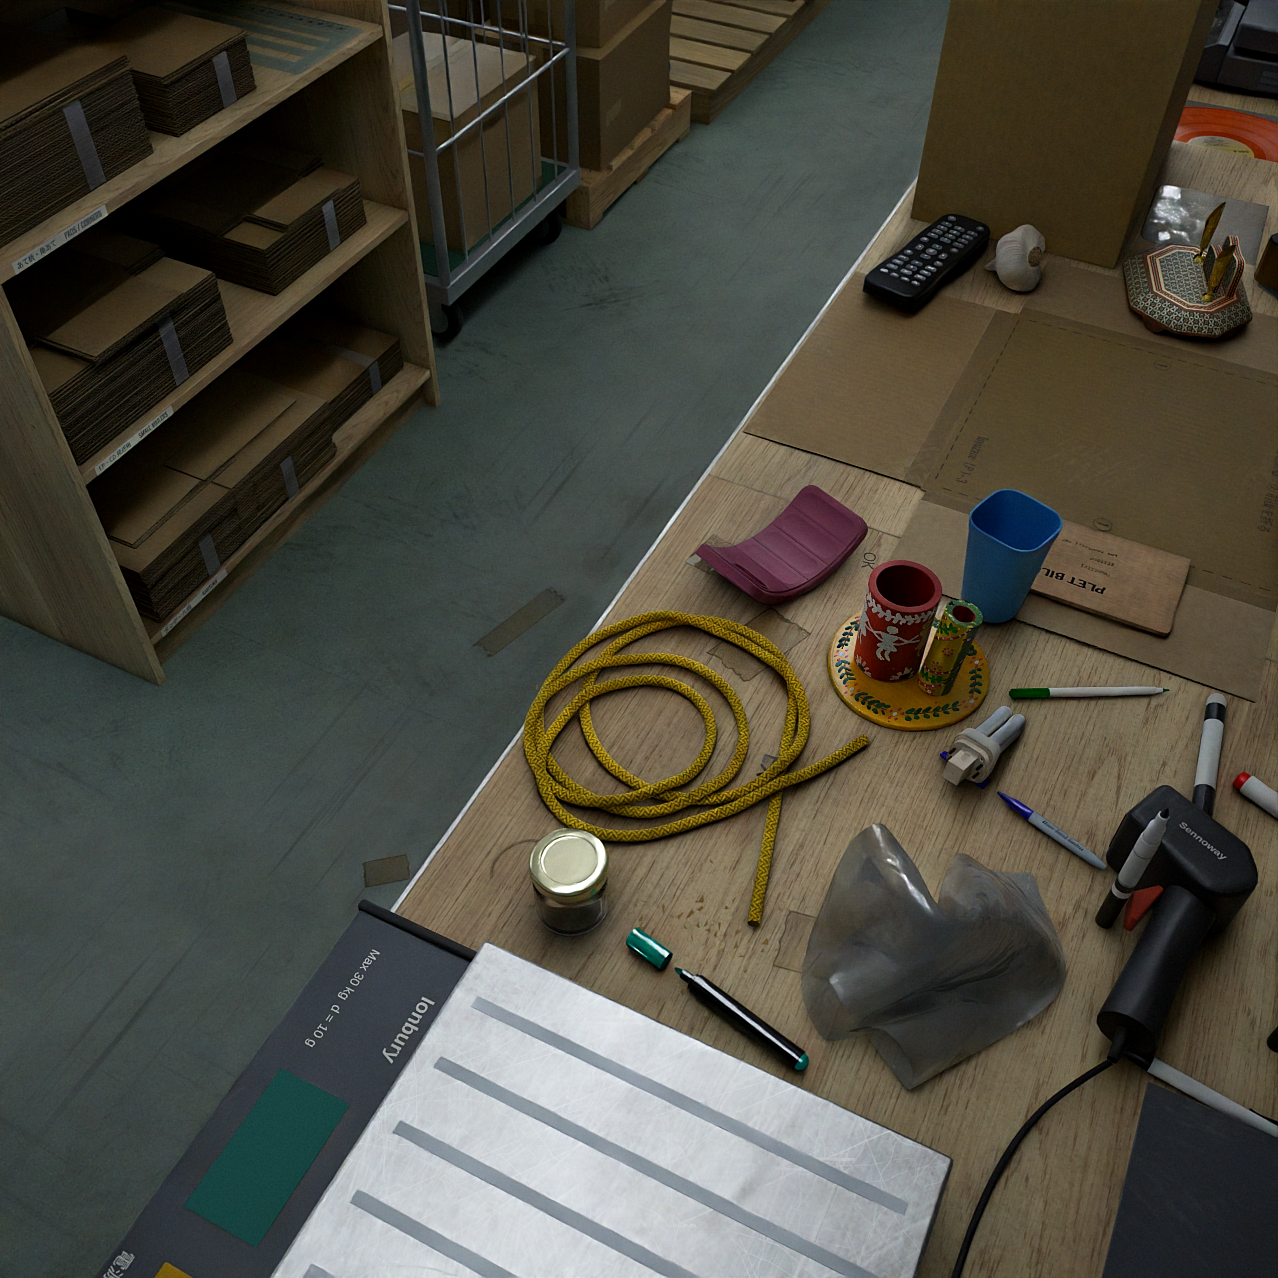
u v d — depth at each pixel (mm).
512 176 2832
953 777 921
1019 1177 764
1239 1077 808
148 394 1948
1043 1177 764
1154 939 821
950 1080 804
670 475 2572
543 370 2807
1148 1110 729
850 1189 686
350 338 2587
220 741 2105
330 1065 759
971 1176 764
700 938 870
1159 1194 698
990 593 1035
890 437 1234
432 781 2055
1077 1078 785
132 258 1981
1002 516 1048
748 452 1221
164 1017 1777
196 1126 1675
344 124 2300
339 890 1917
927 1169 693
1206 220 1523
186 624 2238
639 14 3136
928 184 1478
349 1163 692
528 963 774
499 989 762
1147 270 1388
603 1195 682
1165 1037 825
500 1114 711
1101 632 1062
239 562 2316
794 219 3254
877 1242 668
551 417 2695
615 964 856
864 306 1387
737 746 973
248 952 1846
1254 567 1117
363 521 2470
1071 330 1360
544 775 942
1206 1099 789
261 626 2280
